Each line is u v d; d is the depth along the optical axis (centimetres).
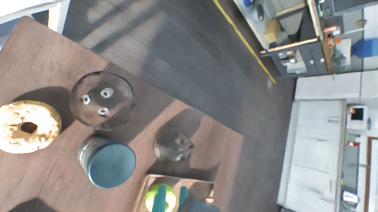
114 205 38.2
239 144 76.0
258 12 193.5
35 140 26.7
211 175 62.6
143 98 42.3
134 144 41.1
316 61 226.3
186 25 146.4
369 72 293.3
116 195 38.5
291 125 358.1
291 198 305.9
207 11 164.8
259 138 257.7
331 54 225.4
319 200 278.9
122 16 108.0
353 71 324.7
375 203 273.0
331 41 199.3
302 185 301.8
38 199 29.2
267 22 223.9
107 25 101.9
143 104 42.4
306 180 300.5
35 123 27.9
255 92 242.9
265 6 220.9
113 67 37.0
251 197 246.3
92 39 96.7
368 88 286.3
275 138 305.3
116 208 38.6
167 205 41.2
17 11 31.8
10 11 30.9
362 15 221.0
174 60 138.7
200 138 57.6
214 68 175.5
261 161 266.1
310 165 304.5
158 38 127.3
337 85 319.1
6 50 25.8
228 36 191.2
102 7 99.7
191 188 54.9
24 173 27.8
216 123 63.6
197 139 56.6
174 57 138.6
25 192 28.0
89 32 95.5
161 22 128.6
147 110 43.2
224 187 68.9
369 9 210.7
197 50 157.0
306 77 364.6
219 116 184.4
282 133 331.1
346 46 252.9
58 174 30.9
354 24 236.3
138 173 42.1
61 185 31.3
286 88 338.8
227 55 191.0
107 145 26.3
